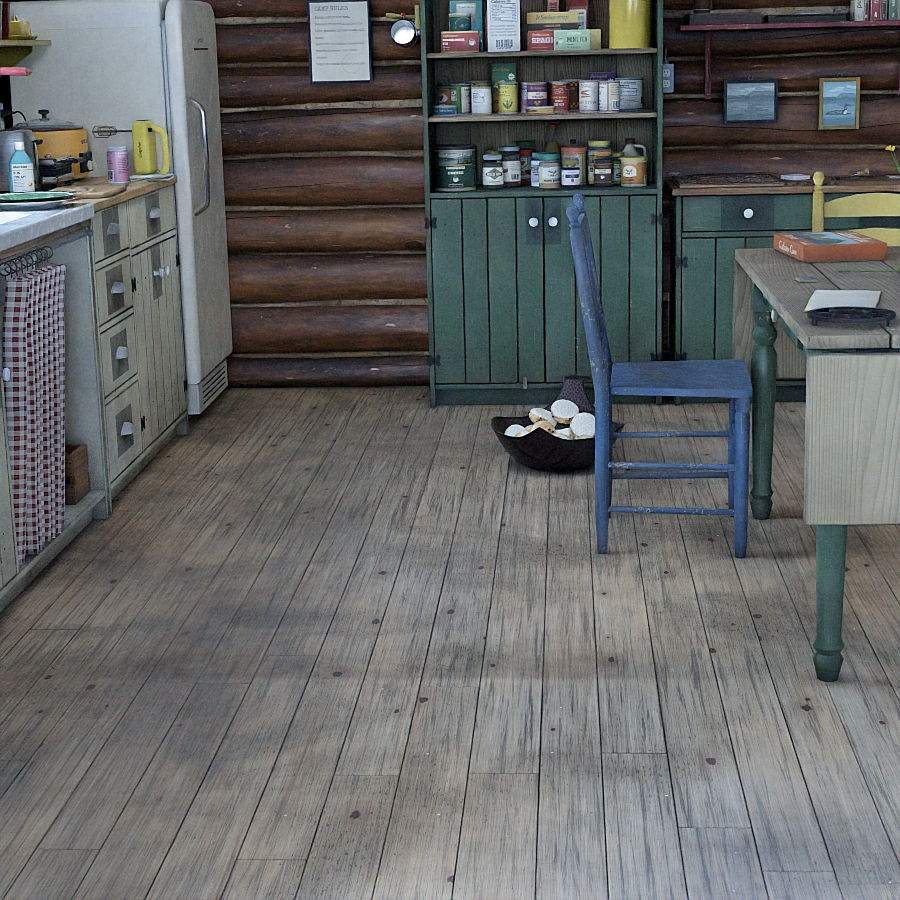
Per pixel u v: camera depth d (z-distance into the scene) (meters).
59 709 3.554
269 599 4.232
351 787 3.144
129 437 5.261
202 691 3.634
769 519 4.826
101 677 3.730
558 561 4.483
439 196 6.246
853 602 4.101
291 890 2.764
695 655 3.774
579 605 4.129
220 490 5.294
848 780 3.121
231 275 6.773
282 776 3.199
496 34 6.150
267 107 6.656
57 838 2.969
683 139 6.558
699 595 4.181
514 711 3.483
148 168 5.747
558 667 3.722
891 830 2.921
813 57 6.471
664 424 6.052
